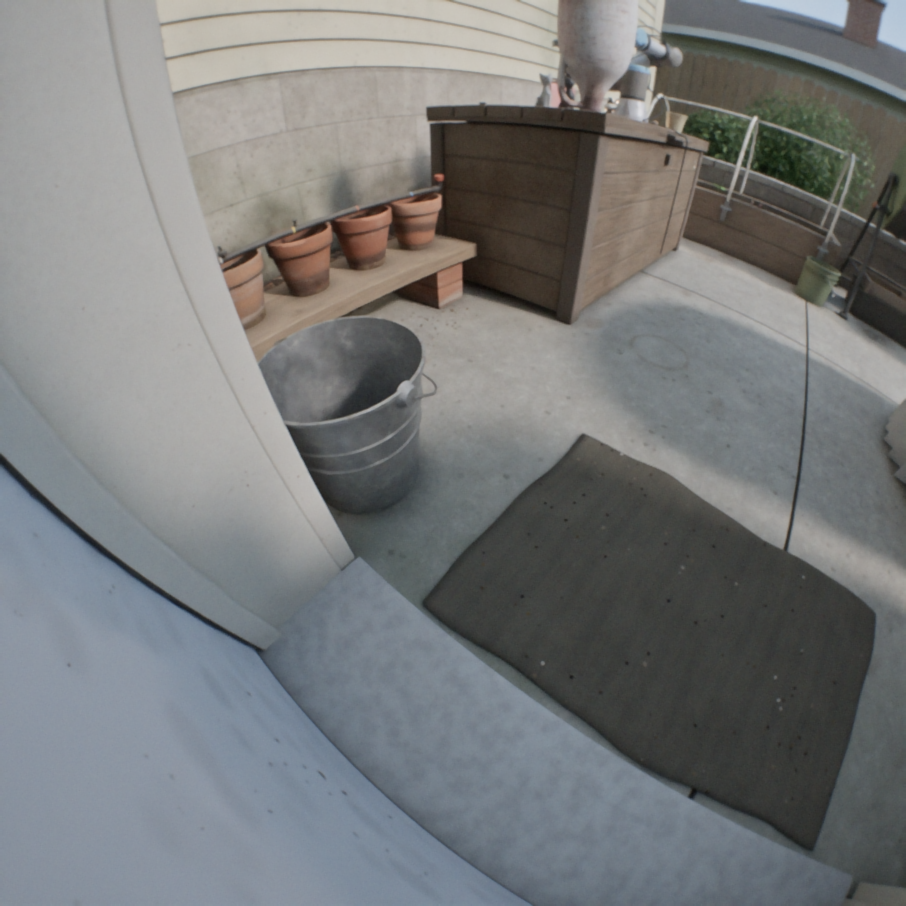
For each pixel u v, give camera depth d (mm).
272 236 639
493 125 729
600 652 459
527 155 741
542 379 831
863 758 306
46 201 97
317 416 626
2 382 112
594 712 408
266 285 1209
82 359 159
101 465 198
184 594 295
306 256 676
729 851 269
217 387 256
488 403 775
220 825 107
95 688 109
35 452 144
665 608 495
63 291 131
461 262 993
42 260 112
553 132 666
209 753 154
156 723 134
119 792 75
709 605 494
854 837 230
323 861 139
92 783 66
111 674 129
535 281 976
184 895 56
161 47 92
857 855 210
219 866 82
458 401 778
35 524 140
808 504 617
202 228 185
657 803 327
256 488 336
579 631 479
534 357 886
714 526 583
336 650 454
